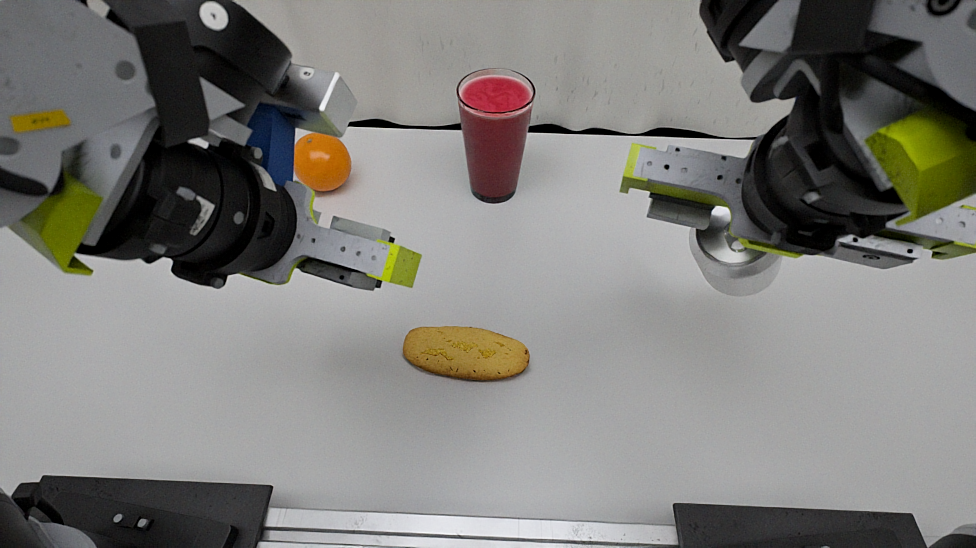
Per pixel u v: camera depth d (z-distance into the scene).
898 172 0.164
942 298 0.557
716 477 0.438
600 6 0.589
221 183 0.227
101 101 0.157
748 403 0.480
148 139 0.185
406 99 0.700
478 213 0.629
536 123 0.738
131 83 0.161
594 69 0.657
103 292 0.551
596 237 0.607
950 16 0.134
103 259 0.579
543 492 0.429
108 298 0.546
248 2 0.597
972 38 0.131
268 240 0.254
